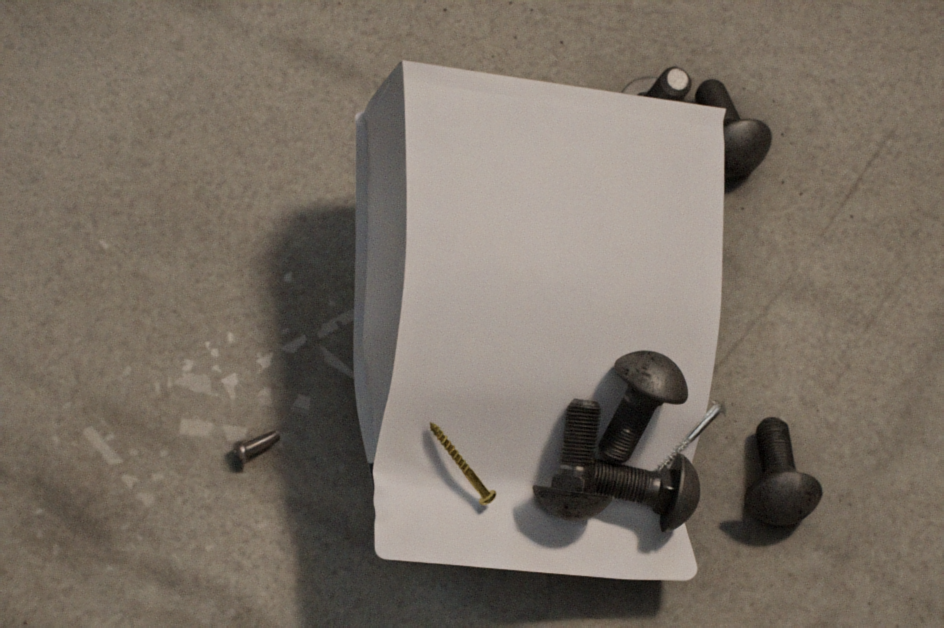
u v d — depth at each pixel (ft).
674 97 3.717
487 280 3.431
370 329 3.470
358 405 3.539
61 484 3.670
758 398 3.717
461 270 3.422
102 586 3.620
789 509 3.579
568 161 3.500
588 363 3.487
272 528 3.649
